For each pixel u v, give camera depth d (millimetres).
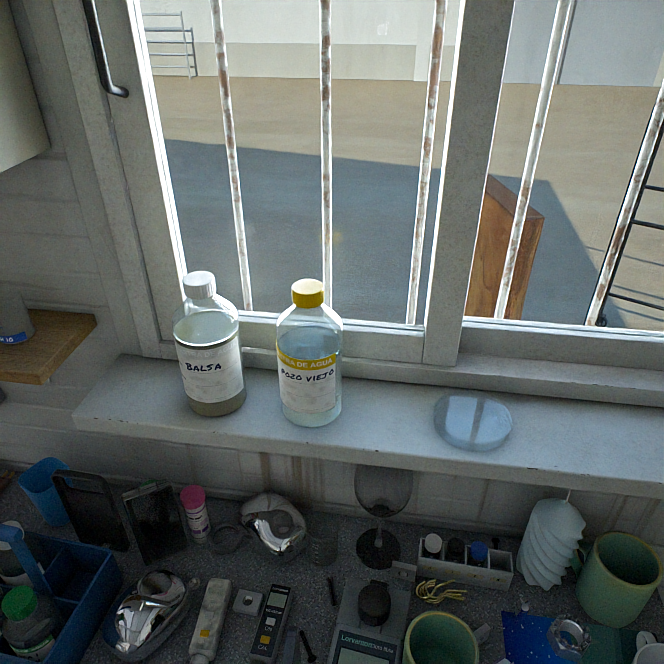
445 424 624
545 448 592
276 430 618
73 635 666
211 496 904
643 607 702
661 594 861
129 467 894
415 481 801
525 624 723
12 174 614
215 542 831
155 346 714
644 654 623
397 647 655
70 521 863
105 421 636
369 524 856
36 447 906
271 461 827
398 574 774
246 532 807
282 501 821
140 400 662
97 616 716
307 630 719
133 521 737
